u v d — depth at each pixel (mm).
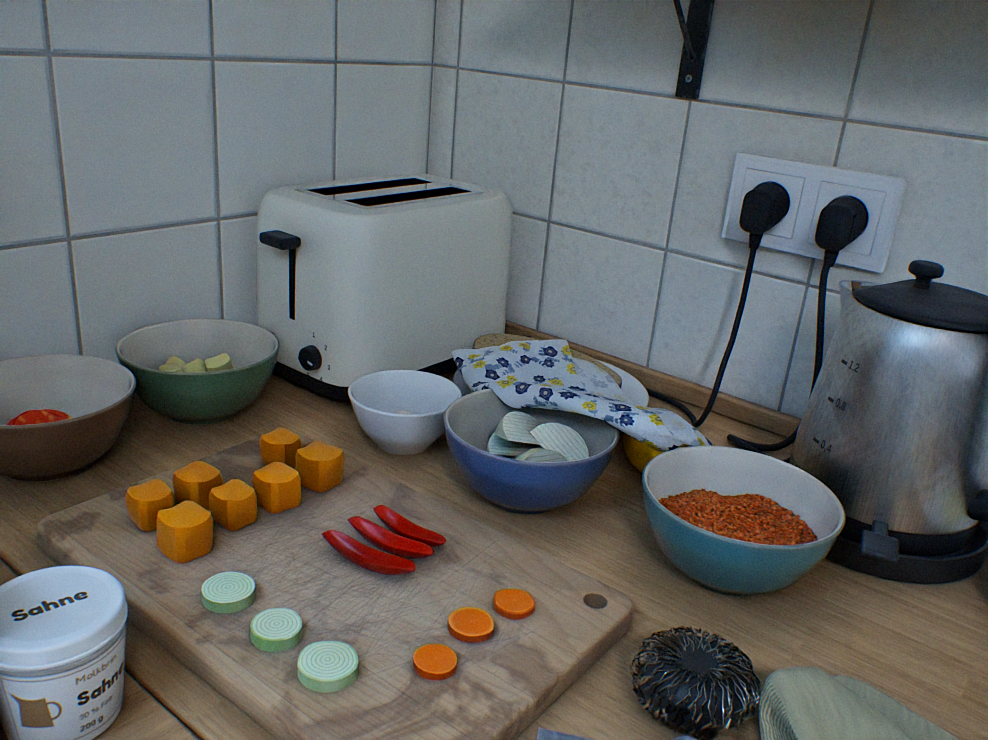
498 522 665
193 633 495
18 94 680
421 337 865
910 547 635
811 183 778
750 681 476
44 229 727
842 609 599
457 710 457
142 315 823
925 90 712
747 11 785
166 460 710
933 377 598
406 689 468
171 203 812
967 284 728
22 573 562
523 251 1012
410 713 452
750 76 798
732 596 602
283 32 851
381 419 715
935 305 607
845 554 643
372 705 455
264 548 577
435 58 1022
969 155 704
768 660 542
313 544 586
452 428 696
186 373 714
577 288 977
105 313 793
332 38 899
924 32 702
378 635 506
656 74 855
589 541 651
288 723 440
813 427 670
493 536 614
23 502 636
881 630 580
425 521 624
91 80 721
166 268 828
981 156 699
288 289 827
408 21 974
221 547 574
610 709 492
